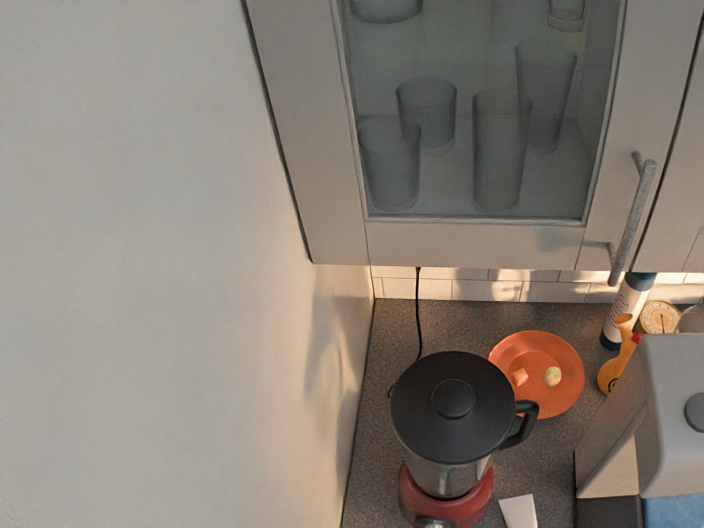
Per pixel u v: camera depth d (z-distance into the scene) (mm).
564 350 1012
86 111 225
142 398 283
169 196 313
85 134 227
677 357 542
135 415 274
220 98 377
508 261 584
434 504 728
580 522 769
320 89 451
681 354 543
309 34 410
